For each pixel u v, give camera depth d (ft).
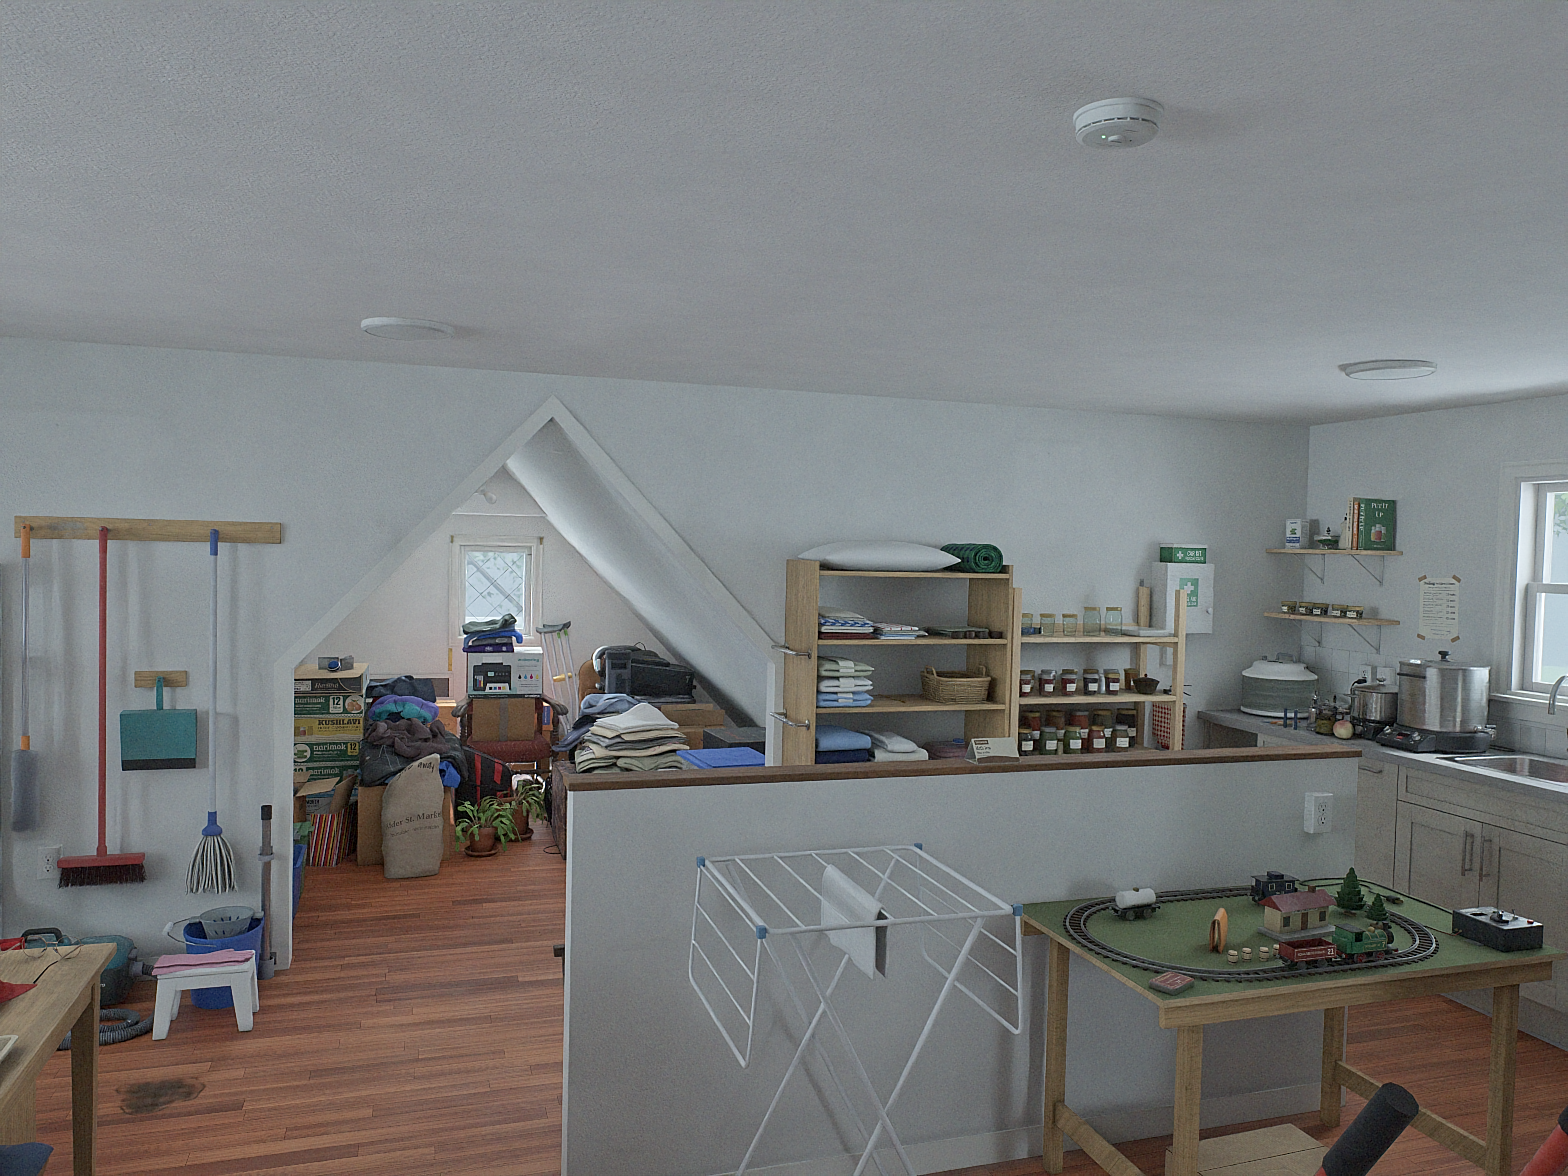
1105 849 10.368
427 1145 10.192
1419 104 5.421
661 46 4.986
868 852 9.643
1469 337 11.033
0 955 7.675
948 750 15.877
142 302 10.880
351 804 19.354
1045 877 10.186
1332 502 18.298
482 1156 10.032
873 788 9.632
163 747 13.533
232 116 5.950
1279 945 8.579
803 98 5.528
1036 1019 10.221
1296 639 18.874
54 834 13.414
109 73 5.426
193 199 7.457
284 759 14.117
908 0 4.513
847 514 16.323
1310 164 6.285
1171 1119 10.689
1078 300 9.822
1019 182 6.711
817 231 7.861
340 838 18.859
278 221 7.935
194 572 13.753
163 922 13.813
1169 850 10.584
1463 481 16.003
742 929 9.325
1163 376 13.912
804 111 5.693
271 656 14.057
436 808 18.281
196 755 13.700
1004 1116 10.162
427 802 18.199
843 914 8.282
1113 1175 9.100
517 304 10.555
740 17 4.693
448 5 4.649
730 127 5.936
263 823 13.844
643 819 9.030
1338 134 5.830
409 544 14.463
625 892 9.010
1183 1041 8.241
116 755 13.579
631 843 9.008
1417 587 16.720
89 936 13.573
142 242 8.606
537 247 8.474
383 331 11.592
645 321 11.222
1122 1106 10.545
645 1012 9.103
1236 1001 8.228
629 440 15.310
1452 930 9.533
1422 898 14.373
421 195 7.250
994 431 16.990
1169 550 17.702
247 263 9.198
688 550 15.586
